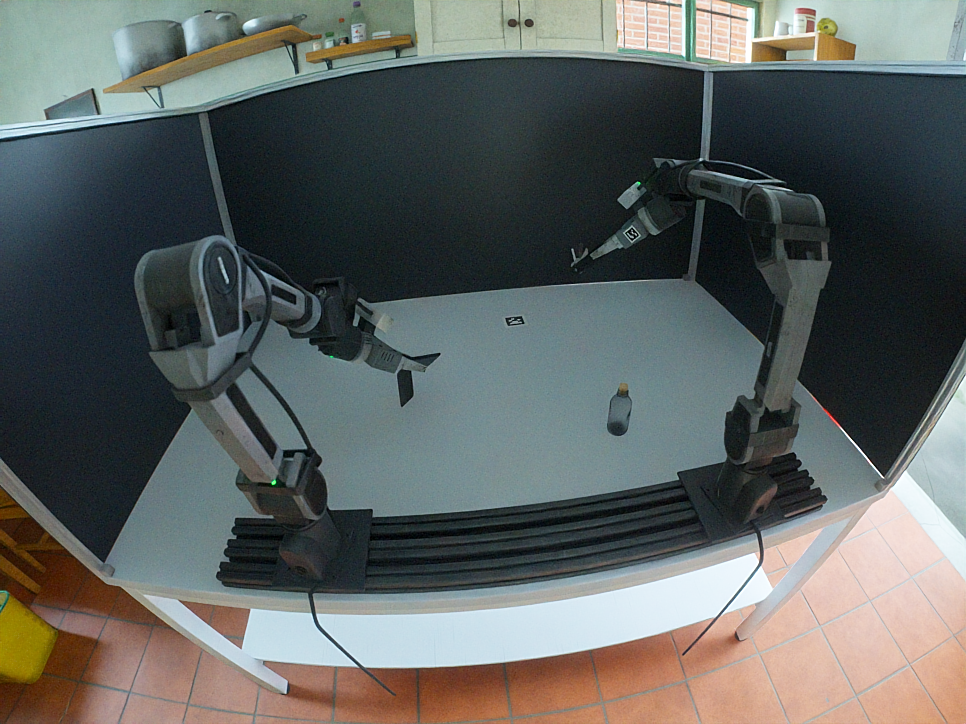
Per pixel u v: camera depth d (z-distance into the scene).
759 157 0.849
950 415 1.598
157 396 0.731
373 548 0.545
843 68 0.503
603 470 0.684
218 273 0.293
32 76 1.141
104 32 1.147
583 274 1.281
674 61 0.912
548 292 1.253
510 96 0.970
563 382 0.890
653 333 1.037
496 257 1.224
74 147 0.466
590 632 0.884
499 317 1.137
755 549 0.574
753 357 0.928
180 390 0.300
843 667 0.817
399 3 1.396
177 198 0.803
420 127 0.992
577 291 1.252
